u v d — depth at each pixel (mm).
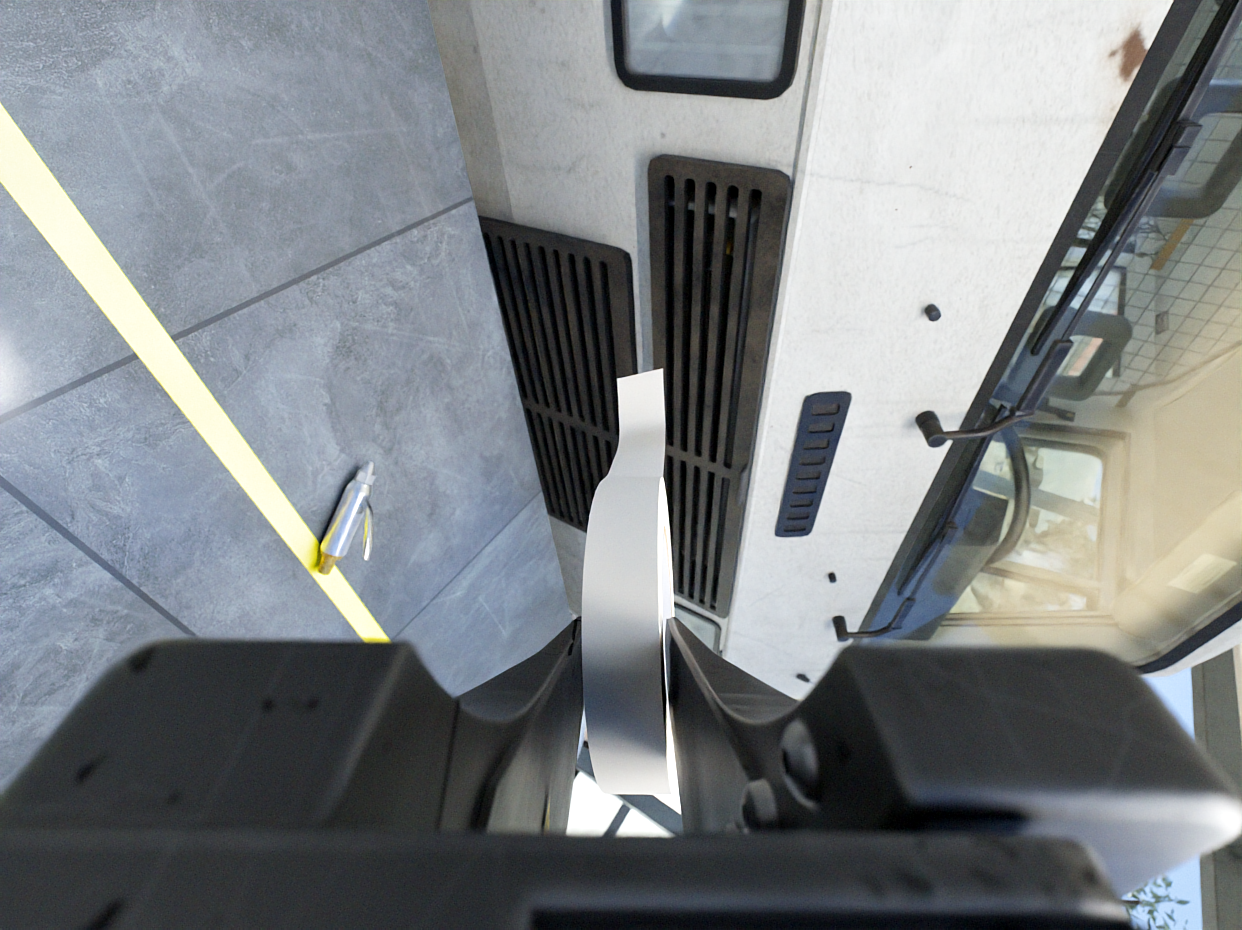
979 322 623
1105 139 489
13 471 305
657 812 2215
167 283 333
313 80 360
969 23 435
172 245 329
